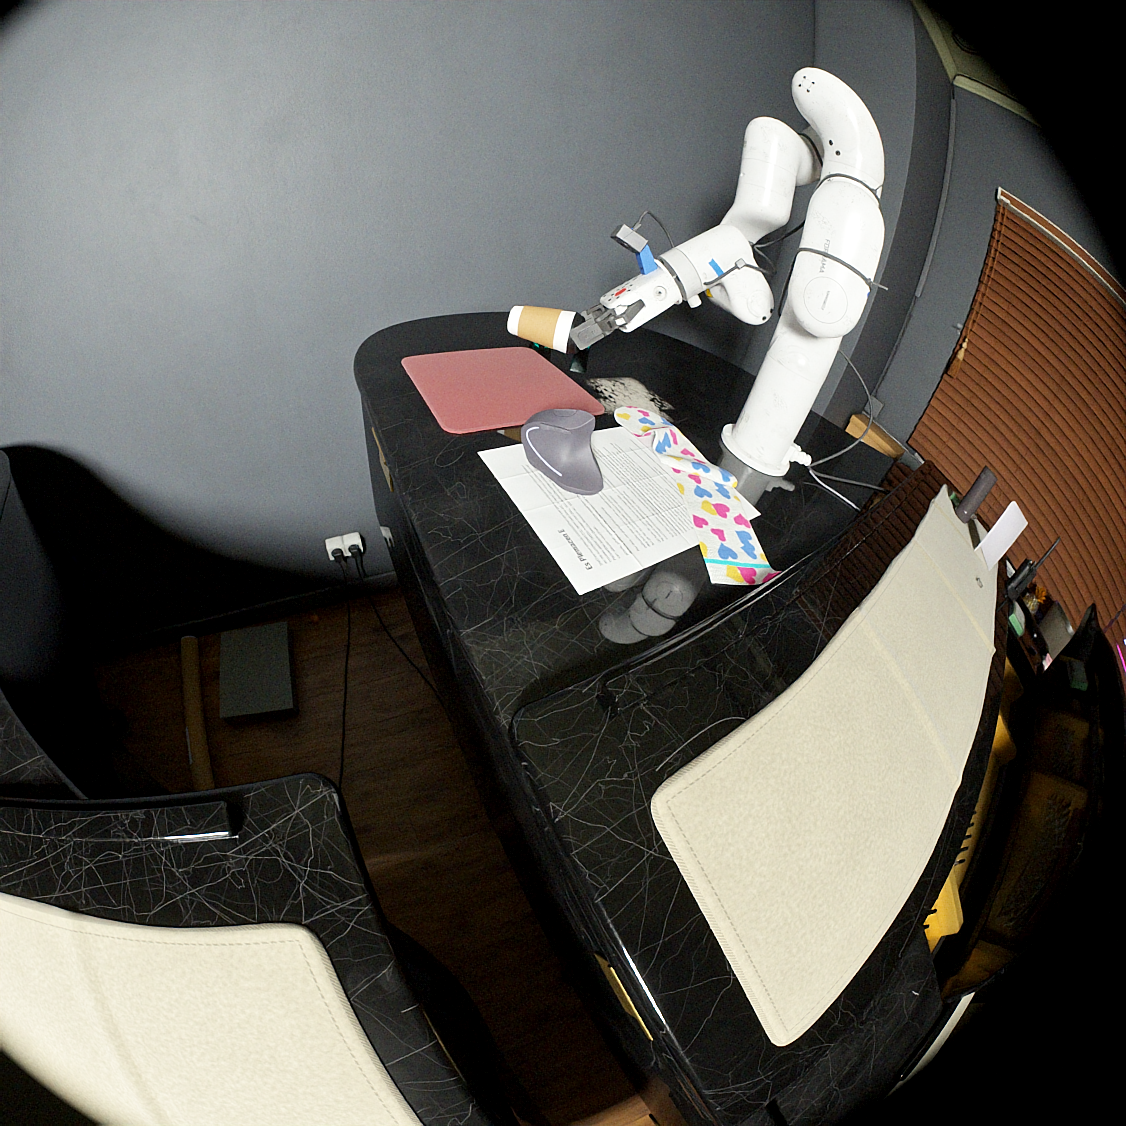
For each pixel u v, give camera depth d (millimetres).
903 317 858
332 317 774
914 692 217
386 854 887
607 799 196
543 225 769
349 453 1051
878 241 191
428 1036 91
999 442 573
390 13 293
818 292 275
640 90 513
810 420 674
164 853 141
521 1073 373
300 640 1347
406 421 496
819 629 280
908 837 125
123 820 139
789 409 425
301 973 110
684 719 231
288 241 615
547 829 204
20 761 151
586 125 585
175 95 276
